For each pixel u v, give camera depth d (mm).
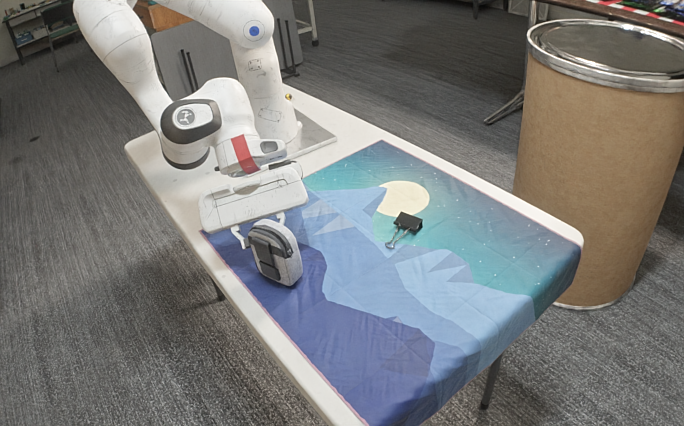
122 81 827
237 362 1558
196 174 1173
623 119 1091
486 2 4561
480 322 708
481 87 3152
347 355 691
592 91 1099
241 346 1613
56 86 4604
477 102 2963
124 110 3610
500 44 3877
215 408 1416
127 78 822
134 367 1569
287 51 3719
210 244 939
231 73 3501
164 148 834
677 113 1059
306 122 1305
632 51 1165
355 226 935
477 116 2804
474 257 827
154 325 1727
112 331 1717
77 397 1470
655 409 1198
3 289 1976
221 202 812
